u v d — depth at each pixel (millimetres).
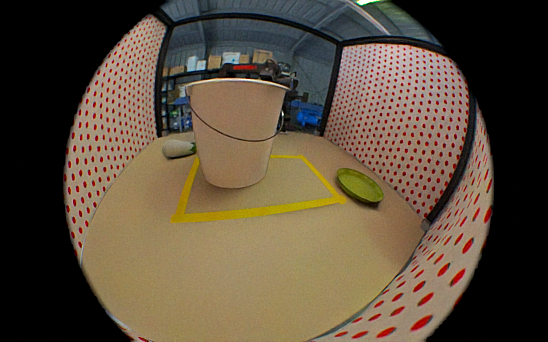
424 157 332
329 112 900
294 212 315
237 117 231
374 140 596
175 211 247
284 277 187
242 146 278
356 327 83
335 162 617
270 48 2928
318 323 120
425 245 177
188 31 1211
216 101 201
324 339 84
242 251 215
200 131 249
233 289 156
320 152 694
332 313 133
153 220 208
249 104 222
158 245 170
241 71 449
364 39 337
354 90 640
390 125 481
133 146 370
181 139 605
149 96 398
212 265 180
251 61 2875
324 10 893
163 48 254
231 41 2406
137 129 381
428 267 76
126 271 89
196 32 1386
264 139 301
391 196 454
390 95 419
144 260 132
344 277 190
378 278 179
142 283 96
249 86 197
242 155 293
